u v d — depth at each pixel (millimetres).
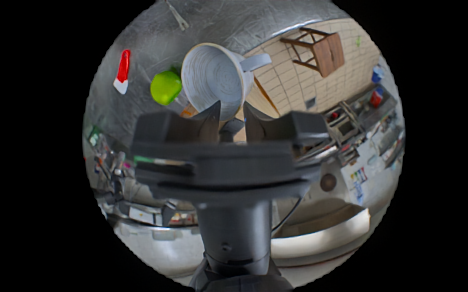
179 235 711
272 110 360
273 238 1041
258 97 307
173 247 590
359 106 1135
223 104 153
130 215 151
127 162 543
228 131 408
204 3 64
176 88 174
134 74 132
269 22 119
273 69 936
